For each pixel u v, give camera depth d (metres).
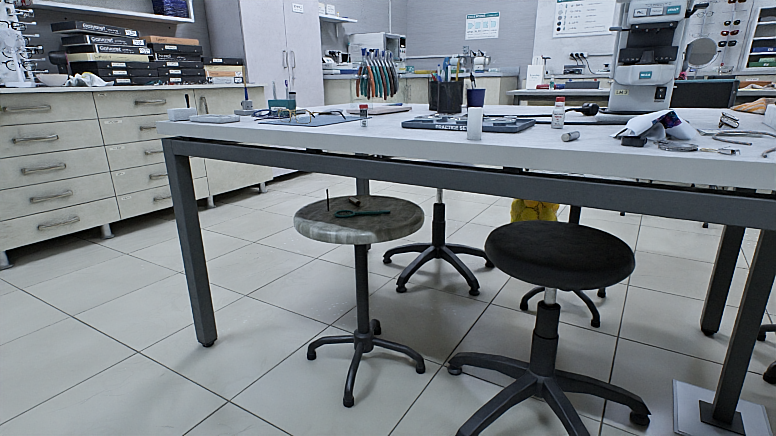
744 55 4.208
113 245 2.420
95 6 2.773
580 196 0.700
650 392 1.252
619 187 0.666
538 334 1.087
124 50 2.575
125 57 2.581
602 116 1.035
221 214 2.945
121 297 1.840
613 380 1.301
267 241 2.445
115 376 1.353
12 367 1.407
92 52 2.451
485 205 3.061
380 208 1.249
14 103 2.039
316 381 1.312
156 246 2.396
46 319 1.683
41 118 2.134
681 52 0.971
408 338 1.519
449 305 1.733
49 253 2.324
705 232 2.484
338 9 4.730
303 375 1.339
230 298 1.816
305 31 3.796
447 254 1.922
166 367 1.392
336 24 4.713
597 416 1.166
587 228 1.088
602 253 0.936
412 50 6.044
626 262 0.907
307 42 3.837
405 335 1.537
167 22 3.149
